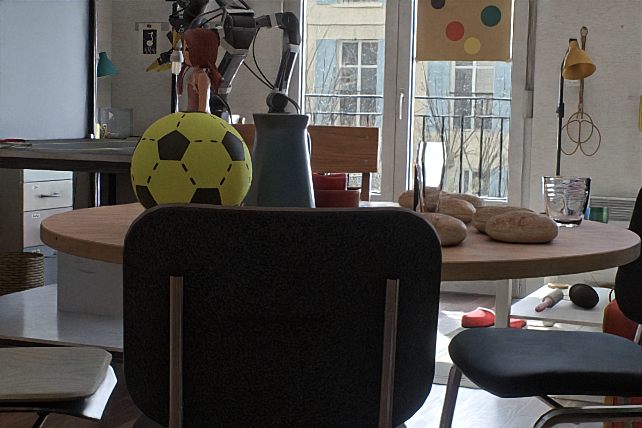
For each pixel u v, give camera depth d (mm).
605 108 5721
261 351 1456
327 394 1478
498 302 4396
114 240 1785
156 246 1433
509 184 5939
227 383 1468
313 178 2245
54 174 5341
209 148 1851
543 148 5854
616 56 5683
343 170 2872
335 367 1471
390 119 6166
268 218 1411
